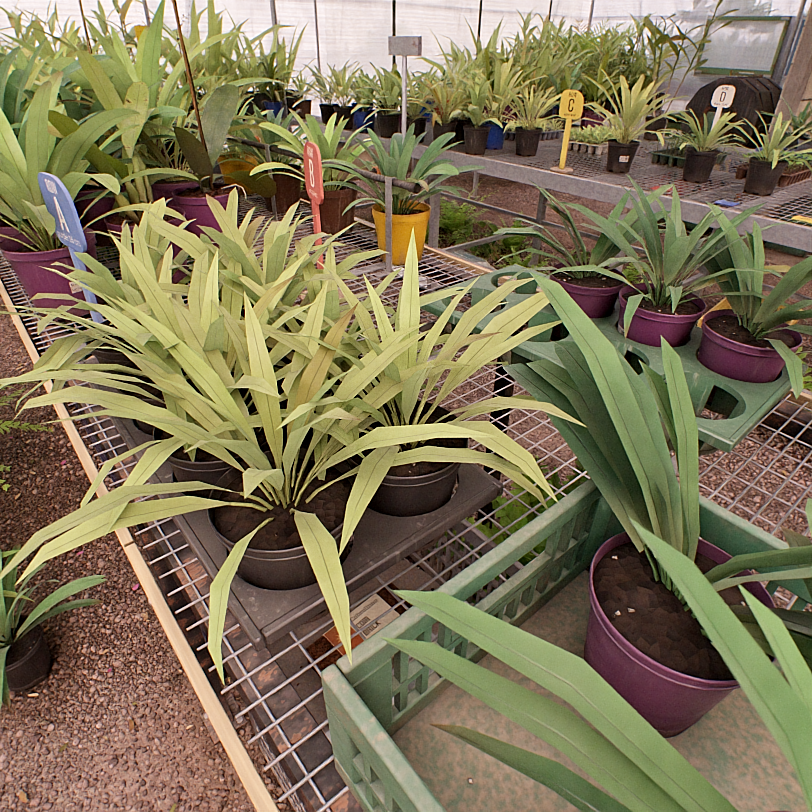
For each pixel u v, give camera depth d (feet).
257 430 1.819
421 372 1.294
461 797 1.230
